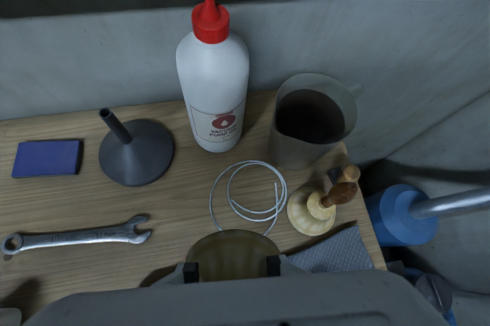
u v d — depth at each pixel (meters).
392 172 1.171
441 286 0.647
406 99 0.683
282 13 0.360
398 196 0.806
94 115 0.473
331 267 0.412
